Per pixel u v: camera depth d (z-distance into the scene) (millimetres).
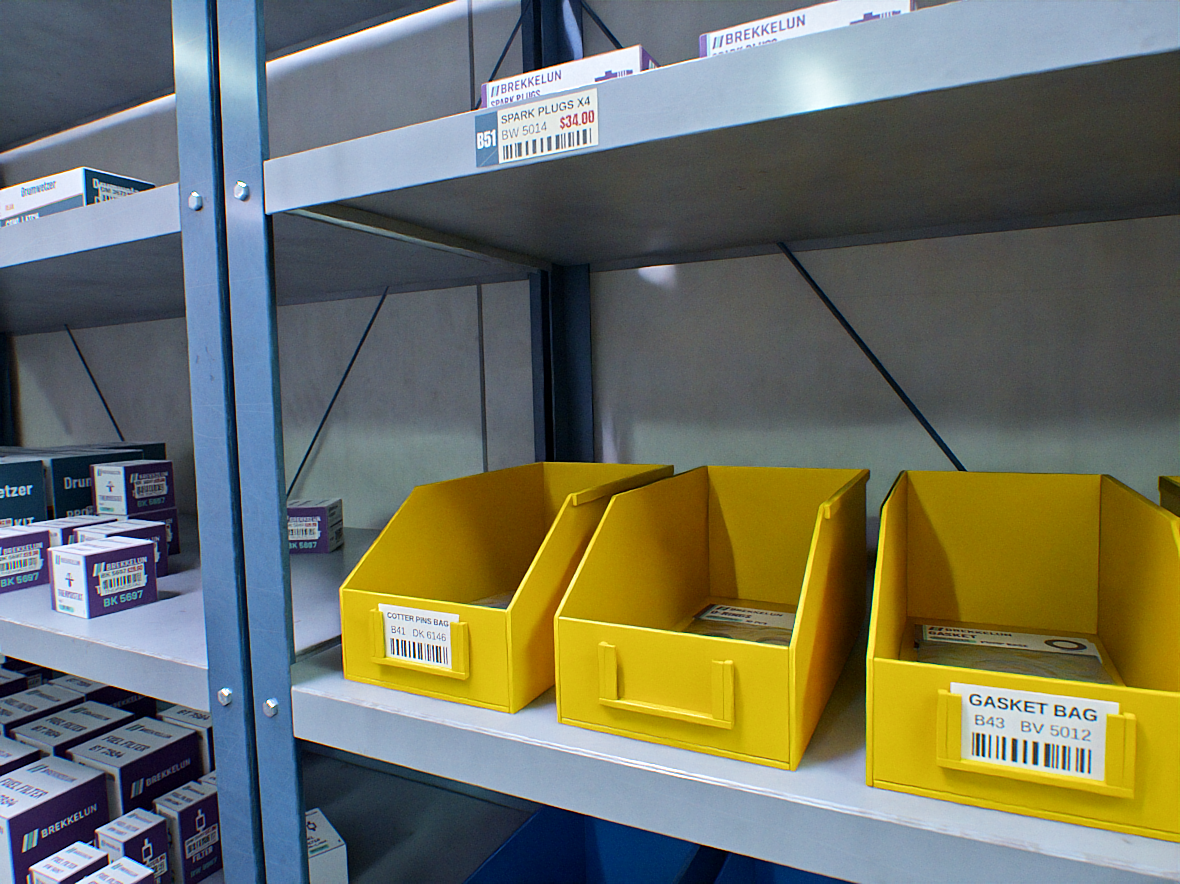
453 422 994
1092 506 525
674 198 577
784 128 423
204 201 492
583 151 365
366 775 1069
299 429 1126
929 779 335
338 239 694
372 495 1068
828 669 443
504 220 637
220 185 491
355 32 1007
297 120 1086
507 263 809
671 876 760
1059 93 377
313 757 1126
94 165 1318
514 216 623
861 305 754
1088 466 675
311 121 1074
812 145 455
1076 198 604
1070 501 531
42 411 1446
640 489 522
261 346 476
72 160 1347
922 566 577
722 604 632
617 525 489
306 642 574
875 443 757
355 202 561
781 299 790
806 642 384
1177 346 638
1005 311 697
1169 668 350
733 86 330
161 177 1235
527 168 488
